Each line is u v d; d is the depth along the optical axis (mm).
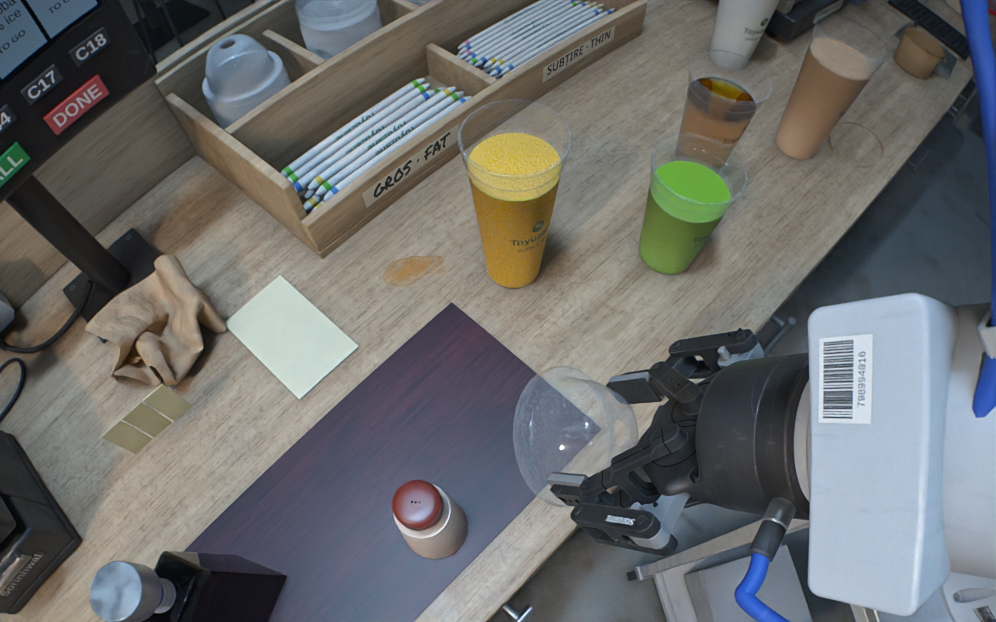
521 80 572
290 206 493
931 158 1760
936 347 125
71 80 322
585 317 545
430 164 575
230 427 516
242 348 537
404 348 533
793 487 198
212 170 596
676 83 633
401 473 503
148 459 509
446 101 573
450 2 546
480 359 531
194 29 1920
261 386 527
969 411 129
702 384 275
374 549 486
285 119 522
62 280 561
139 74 366
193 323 495
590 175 590
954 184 1732
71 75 318
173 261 488
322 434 512
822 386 149
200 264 562
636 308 548
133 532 491
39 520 441
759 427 200
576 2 627
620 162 596
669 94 627
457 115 545
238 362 533
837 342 142
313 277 556
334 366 528
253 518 492
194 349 515
